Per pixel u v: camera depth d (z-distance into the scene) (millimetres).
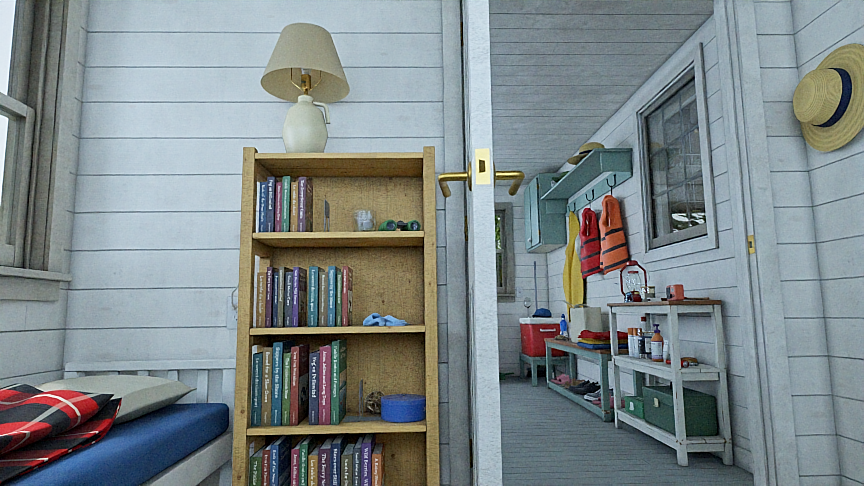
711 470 2419
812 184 2008
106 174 1938
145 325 1873
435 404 1613
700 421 2577
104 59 1991
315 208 1924
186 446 1416
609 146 4120
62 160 1829
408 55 2033
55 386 1433
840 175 1875
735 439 2513
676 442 2528
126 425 1398
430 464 1591
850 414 1841
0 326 1573
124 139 1956
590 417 3639
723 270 2599
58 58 1840
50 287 1768
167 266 1902
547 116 4046
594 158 3853
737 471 2399
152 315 1879
